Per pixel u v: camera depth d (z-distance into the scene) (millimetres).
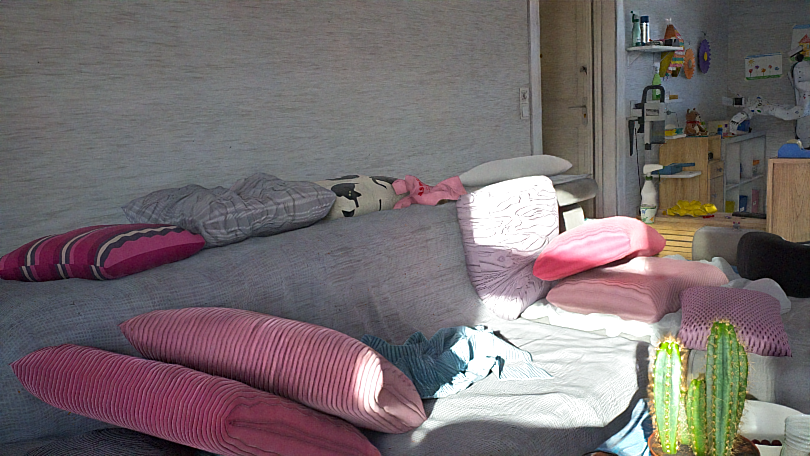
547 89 6290
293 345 1283
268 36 2566
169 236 1809
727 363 1076
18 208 1965
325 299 1948
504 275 2373
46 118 2004
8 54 1918
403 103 3147
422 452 1515
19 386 1355
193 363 1314
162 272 1656
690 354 1997
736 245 2959
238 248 1989
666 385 1134
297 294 1887
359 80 2930
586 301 2270
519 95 3854
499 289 2377
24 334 1396
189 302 1635
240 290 1732
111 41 2130
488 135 3663
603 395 1821
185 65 2322
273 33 2582
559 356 2042
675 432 1159
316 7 2728
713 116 6278
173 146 2310
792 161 2813
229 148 2473
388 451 1540
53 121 2019
